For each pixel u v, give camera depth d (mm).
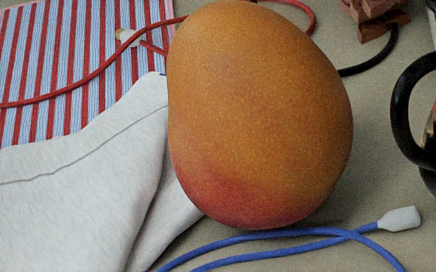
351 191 684
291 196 609
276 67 589
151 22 934
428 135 610
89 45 920
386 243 635
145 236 662
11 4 1037
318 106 597
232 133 592
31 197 693
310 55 604
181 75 603
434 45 787
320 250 642
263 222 627
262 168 596
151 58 878
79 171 708
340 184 693
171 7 952
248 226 636
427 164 582
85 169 707
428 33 834
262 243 658
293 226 666
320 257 636
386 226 637
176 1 968
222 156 599
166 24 905
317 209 676
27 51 935
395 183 682
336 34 860
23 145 724
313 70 600
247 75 586
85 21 962
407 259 619
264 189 604
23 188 697
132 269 643
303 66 597
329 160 610
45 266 651
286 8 915
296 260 638
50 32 958
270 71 588
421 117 739
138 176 684
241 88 586
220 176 607
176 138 626
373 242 626
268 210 616
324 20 884
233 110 588
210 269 645
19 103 850
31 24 980
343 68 801
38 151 719
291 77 591
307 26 880
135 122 721
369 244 627
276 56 591
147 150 699
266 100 586
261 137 589
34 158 715
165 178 706
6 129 828
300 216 628
